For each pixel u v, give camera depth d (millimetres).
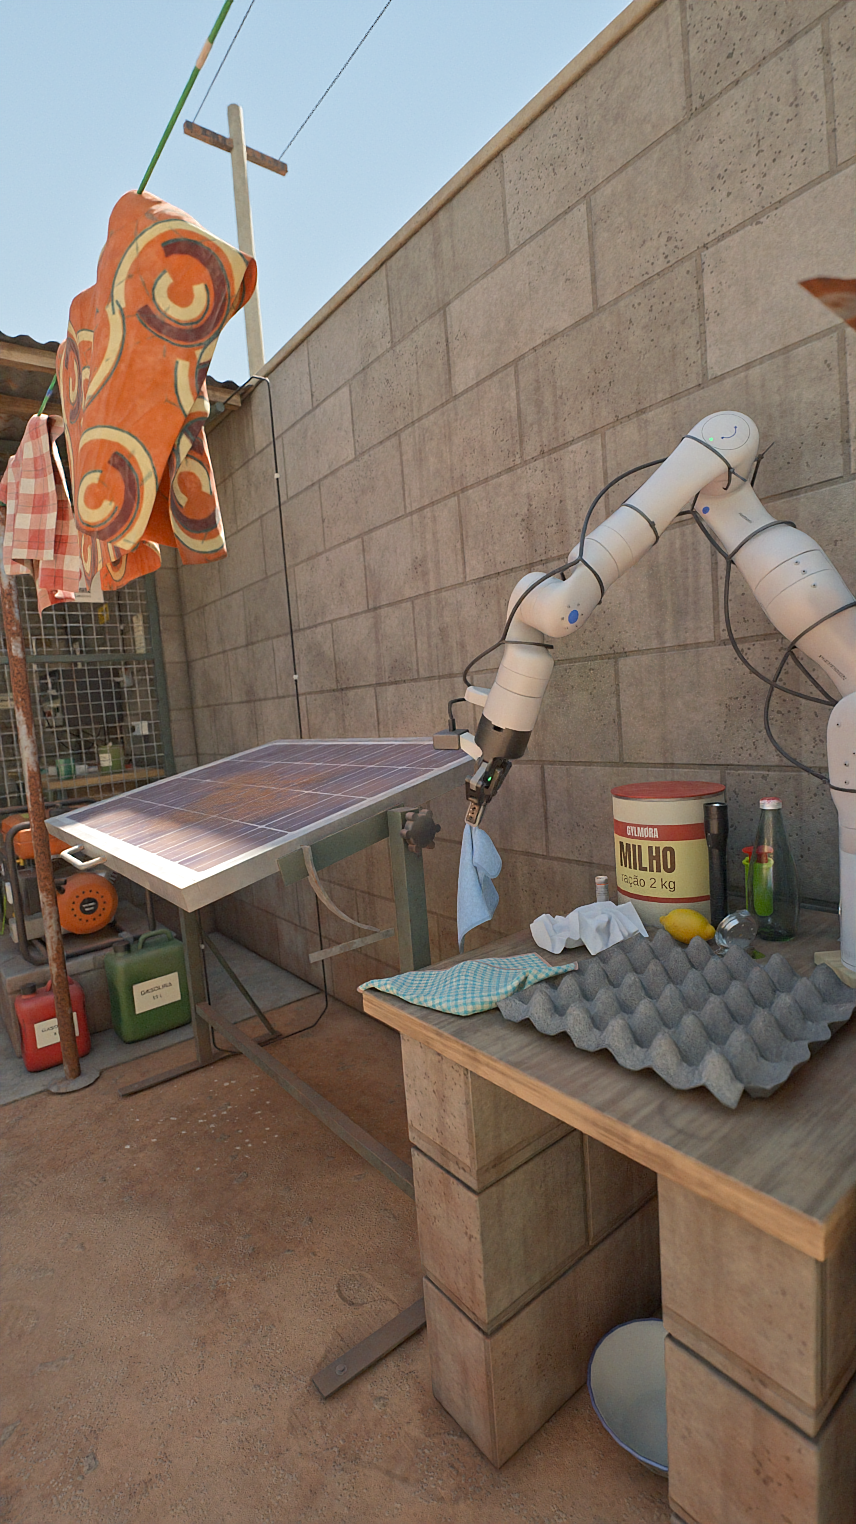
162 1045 2114
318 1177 1467
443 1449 898
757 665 1097
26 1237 1345
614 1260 997
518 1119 863
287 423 2167
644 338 1180
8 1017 2155
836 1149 524
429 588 1715
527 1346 885
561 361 1322
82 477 786
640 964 869
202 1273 1228
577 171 1240
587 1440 895
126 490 770
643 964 867
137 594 3261
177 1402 989
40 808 1863
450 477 1607
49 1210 1420
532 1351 891
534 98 1279
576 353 1293
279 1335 1091
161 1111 1764
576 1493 833
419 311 1622
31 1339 1111
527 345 1382
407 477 1731
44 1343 1102
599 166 1204
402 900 1054
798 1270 511
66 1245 1318
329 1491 857
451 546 1633
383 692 1925
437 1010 826
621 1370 941
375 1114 1683
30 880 2190
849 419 951
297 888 2500
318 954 996
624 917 1020
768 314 1017
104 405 766
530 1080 665
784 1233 475
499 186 1387
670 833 1021
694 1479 611
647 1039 693
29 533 1330
